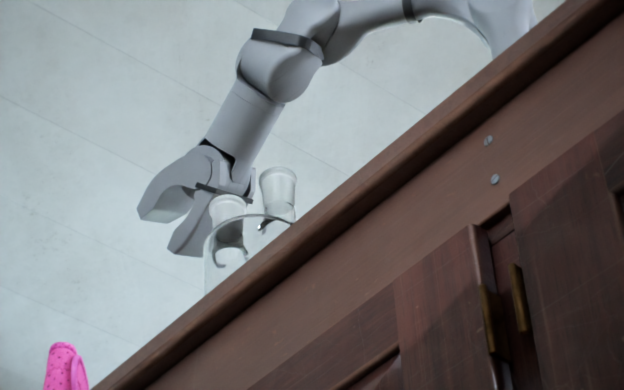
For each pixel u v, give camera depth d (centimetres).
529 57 103.6
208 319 124.1
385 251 110.3
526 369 93.6
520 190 98.3
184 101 355.0
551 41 102.4
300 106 361.7
